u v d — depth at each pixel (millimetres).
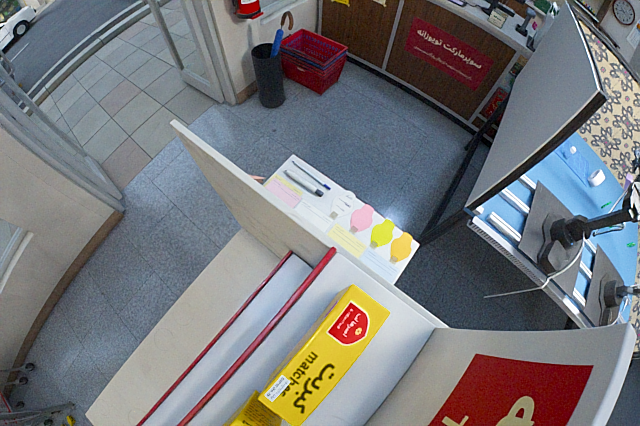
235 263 758
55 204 1119
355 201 736
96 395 1217
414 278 1509
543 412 64
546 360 85
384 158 1808
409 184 1734
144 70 2255
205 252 1582
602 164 979
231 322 424
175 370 643
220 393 212
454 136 1888
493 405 97
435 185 1730
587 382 51
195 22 1308
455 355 168
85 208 1333
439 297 1462
